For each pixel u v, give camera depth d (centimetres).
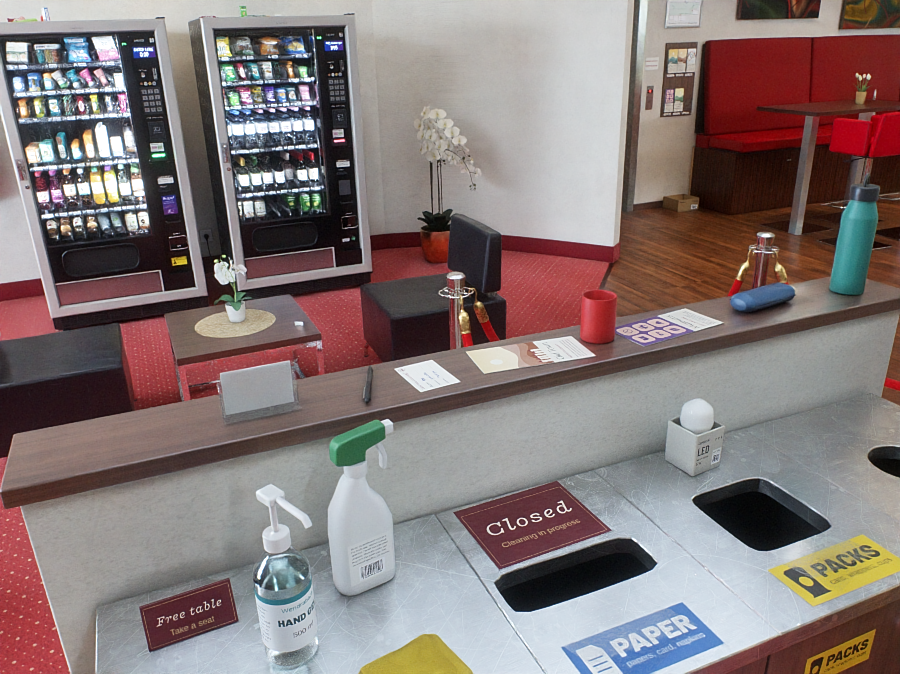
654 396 138.5
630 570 129.1
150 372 409.5
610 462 139.9
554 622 101.6
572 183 575.4
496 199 610.0
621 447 139.7
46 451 104.9
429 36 575.2
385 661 93.2
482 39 566.8
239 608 105.7
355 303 507.3
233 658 97.1
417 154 610.6
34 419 306.1
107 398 315.2
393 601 106.2
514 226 611.9
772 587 106.7
